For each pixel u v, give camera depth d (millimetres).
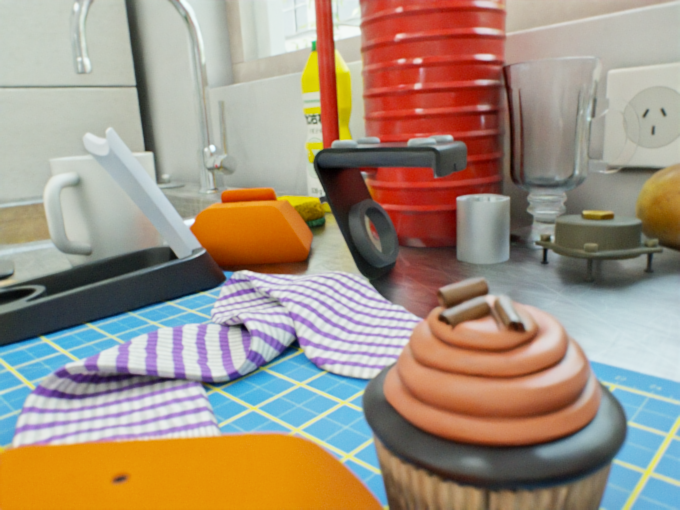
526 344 128
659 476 163
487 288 143
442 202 463
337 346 260
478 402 120
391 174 476
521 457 116
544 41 527
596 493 126
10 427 213
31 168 1153
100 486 94
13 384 250
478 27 437
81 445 107
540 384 120
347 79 654
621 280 358
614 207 505
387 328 279
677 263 389
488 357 125
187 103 1162
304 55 973
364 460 179
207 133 951
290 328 268
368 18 462
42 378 255
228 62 1171
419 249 475
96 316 327
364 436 193
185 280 366
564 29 510
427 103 446
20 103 1123
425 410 127
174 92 1202
